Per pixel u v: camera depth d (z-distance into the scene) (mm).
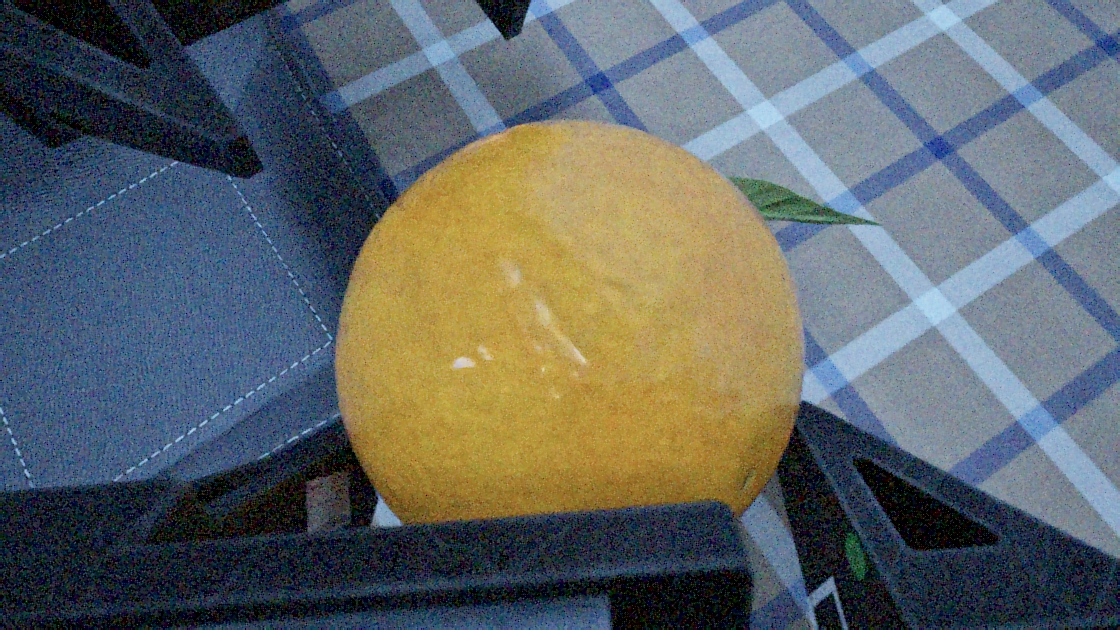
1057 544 75
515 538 52
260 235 220
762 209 132
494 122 242
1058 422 200
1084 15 261
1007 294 216
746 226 83
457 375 71
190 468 179
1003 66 251
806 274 219
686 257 74
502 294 70
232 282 214
